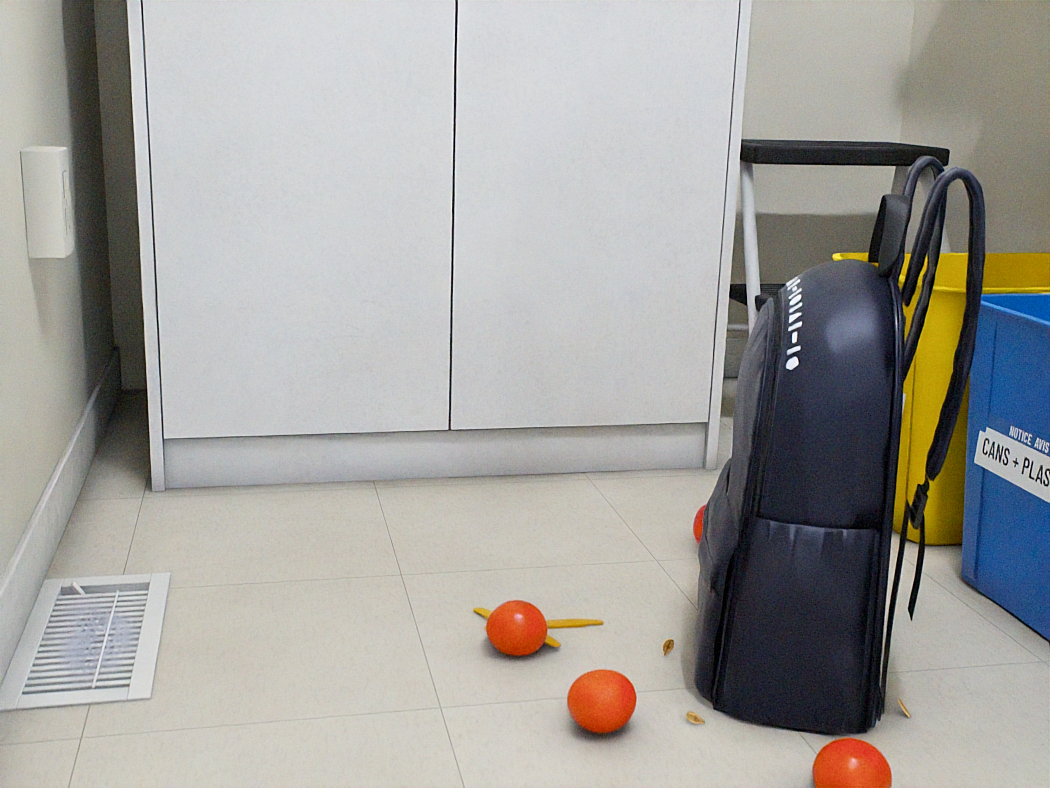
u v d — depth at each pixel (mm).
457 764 1007
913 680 1178
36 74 1425
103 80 2003
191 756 1008
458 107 1585
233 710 1081
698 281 1718
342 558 1426
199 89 1512
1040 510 1263
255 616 1268
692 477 1761
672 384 1750
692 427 1787
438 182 1604
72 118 1699
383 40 1544
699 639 1120
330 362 1634
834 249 2359
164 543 1454
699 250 1707
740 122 1672
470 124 1594
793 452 1026
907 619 1313
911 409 1497
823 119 2287
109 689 1105
